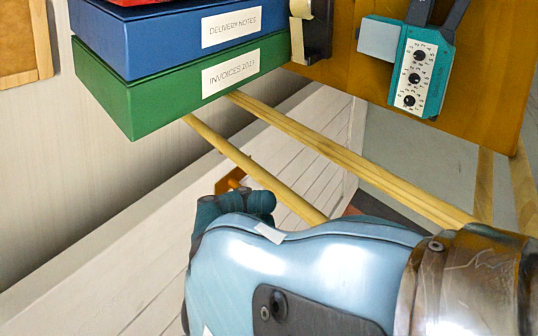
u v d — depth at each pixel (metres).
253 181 0.659
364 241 0.076
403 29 0.360
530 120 0.945
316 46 0.481
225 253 0.091
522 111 0.317
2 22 0.402
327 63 0.493
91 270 0.378
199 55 0.367
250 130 0.661
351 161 0.299
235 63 0.425
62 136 0.499
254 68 0.464
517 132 0.323
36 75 0.439
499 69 0.327
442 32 0.337
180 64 0.352
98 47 0.358
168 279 0.508
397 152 1.279
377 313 0.064
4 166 0.441
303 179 0.912
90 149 0.541
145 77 0.314
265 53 0.483
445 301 0.052
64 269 0.364
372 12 0.426
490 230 0.064
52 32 0.464
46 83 0.468
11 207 0.456
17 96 0.440
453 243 0.061
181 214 0.493
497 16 0.323
